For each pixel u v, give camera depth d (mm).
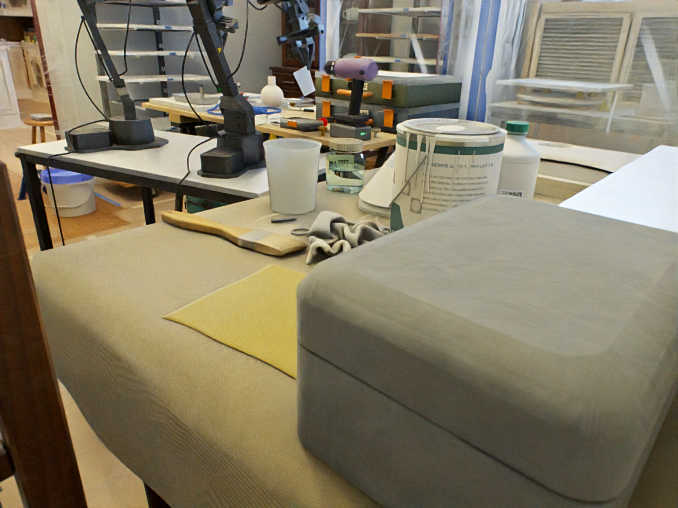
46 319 715
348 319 329
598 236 438
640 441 244
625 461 243
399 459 331
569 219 479
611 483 246
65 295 676
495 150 721
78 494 376
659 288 347
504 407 262
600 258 392
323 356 356
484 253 394
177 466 515
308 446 403
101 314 615
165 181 1262
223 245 810
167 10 3885
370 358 323
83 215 3179
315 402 379
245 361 520
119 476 1305
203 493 479
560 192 1118
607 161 1242
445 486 308
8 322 304
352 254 391
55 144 1559
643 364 269
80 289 656
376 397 329
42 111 7322
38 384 329
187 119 2068
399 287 335
